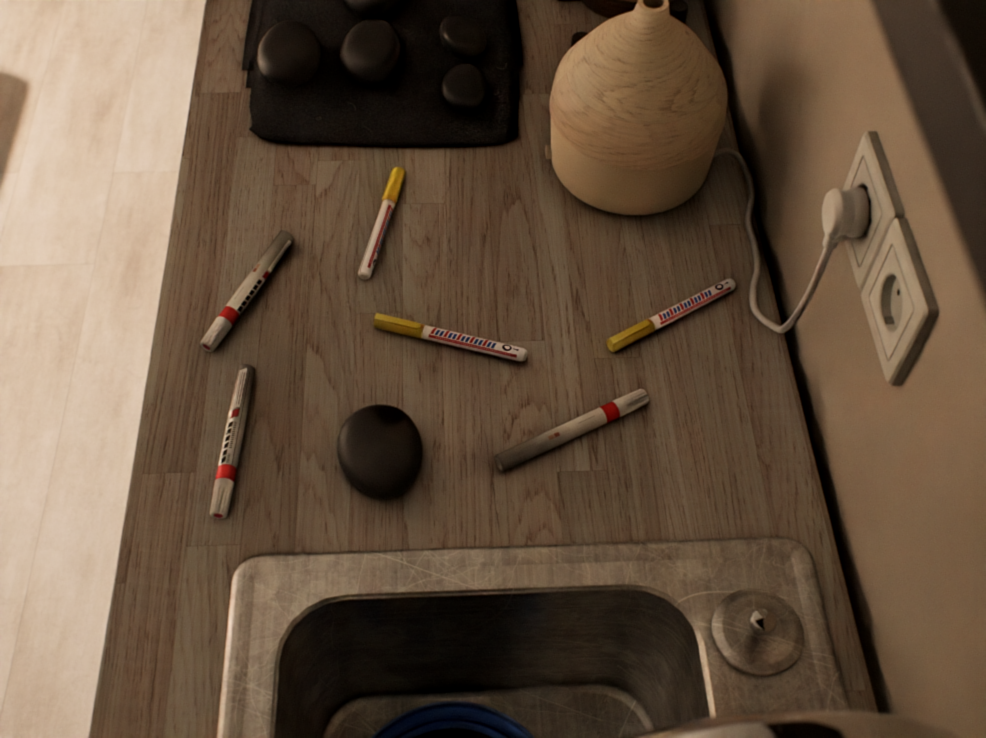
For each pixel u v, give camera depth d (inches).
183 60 102.53
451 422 38.26
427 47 48.65
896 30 13.36
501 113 46.58
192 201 43.96
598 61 40.23
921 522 30.55
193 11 106.53
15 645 70.65
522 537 35.81
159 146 96.15
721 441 37.98
